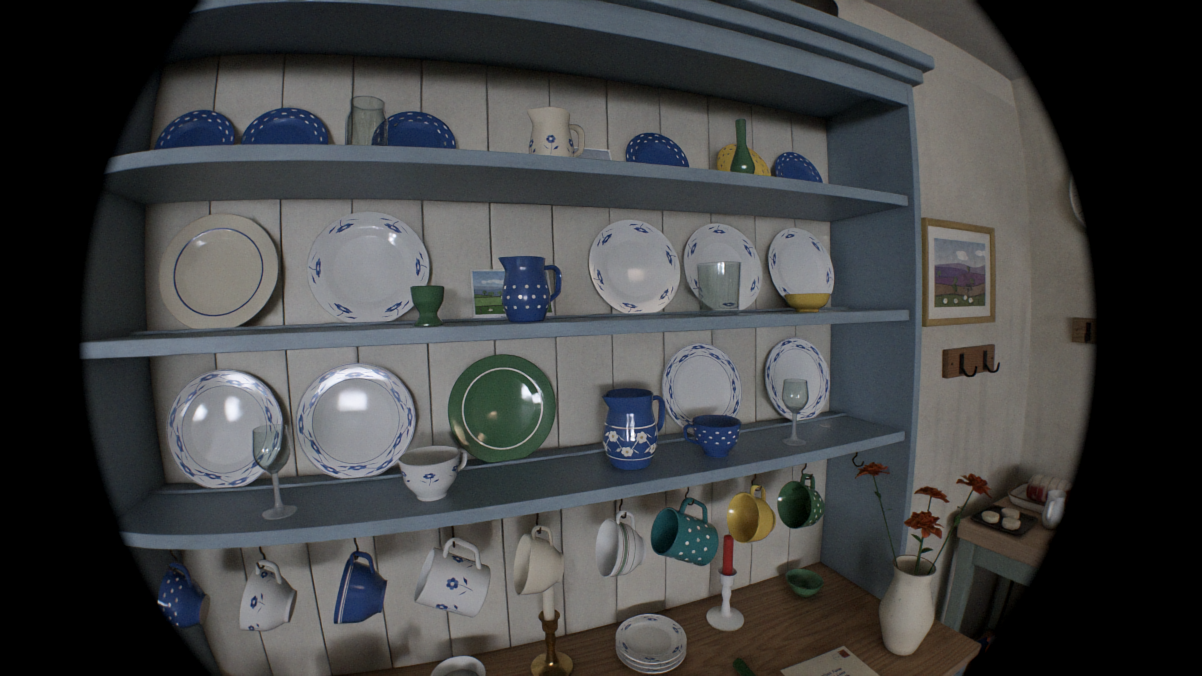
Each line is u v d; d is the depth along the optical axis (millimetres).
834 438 878
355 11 604
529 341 851
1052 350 1385
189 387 661
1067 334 1324
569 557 900
